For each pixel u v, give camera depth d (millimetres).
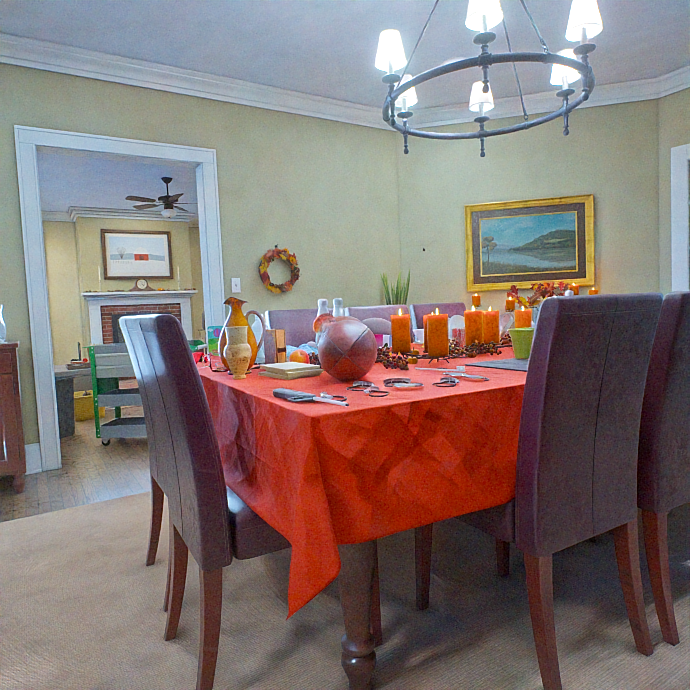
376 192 4758
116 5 2932
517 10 3165
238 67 3739
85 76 3482
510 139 4621
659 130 4341
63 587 1909
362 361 1486
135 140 3648
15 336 3327
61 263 8532
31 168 3332
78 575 1993
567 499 1275
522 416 1244
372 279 4762
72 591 1878
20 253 3329
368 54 3633
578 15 1917
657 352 1421
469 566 1928
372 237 4749
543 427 1203
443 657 1439
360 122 4630
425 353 2322
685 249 4114
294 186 4324
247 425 1426
